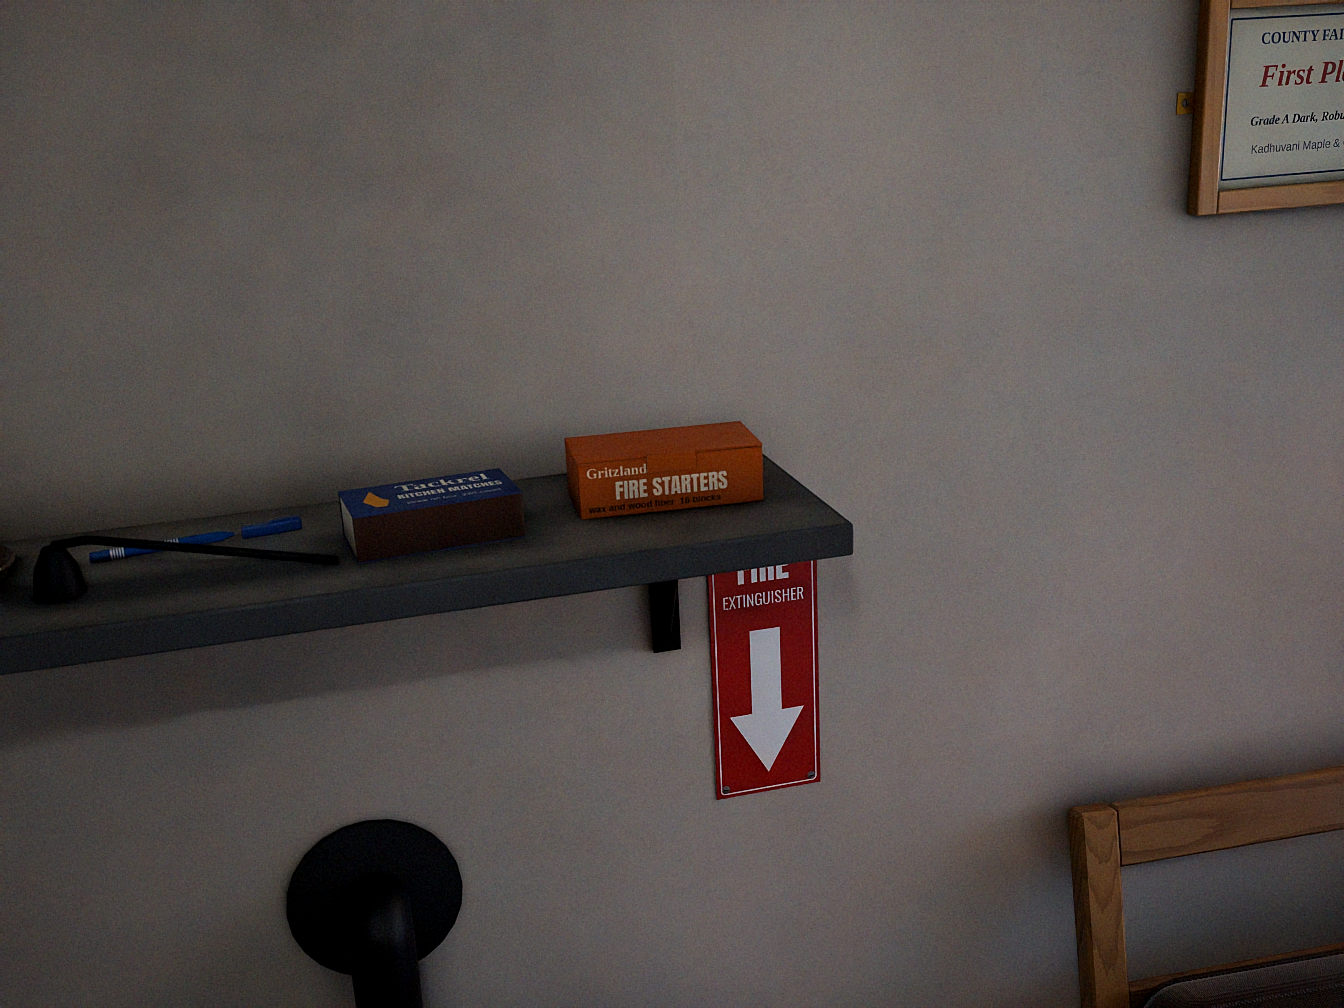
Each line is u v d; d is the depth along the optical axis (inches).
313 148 43.35
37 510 44.21
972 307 50.39
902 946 57.38
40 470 43.91
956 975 58.49
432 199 44.66
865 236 48.64
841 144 47.53
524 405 47.24
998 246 50.00
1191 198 51.13
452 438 46.92
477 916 52.07
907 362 50.34
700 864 53.89
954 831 56.46
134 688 46.52
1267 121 51.07
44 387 43.27
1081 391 52.45
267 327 44.45
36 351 42.93
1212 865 60.37
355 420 45.95
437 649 48.82
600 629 50.17
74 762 46.69
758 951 55.66
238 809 48.59
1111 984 56.21
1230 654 57.53
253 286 44.01
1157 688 57.07
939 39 47.40
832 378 49.78
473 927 52.16
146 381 43.98
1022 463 52.65
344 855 49.80
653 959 54.52
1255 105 50.77
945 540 52.72
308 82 42.80
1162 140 50.48
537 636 49.63
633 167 45.98
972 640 54.22
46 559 38.79
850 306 49.21
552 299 46.50
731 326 48.31
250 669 47.34
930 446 51.49
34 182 41.65
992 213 49.60
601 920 53.46
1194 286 52.44
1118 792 58.01
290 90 42.73
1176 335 52.82
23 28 40.49
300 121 43.04
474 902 51.88
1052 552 54.05
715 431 45.31
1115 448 53.49
